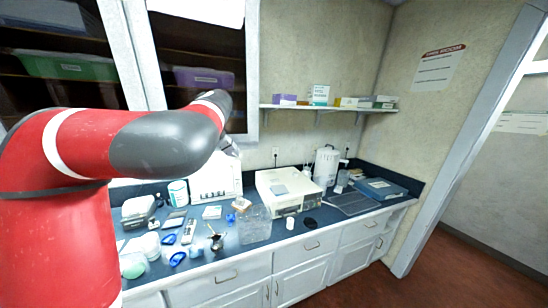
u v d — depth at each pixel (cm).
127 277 54.5
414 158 116.0
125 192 94.5
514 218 142.9
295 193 89.4
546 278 130.6
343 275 119.9
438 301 118.0
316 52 109.2
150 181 99.2
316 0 97.2
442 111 99.3
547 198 127.4
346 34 112.7
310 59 109.4
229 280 71.6
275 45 97.8
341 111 136.7
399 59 119.8
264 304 90.9
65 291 17.6
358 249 112.1
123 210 78.2
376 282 129.9
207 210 91.9
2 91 53.0
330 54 113.6
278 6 90.8
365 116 150.0
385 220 111.3
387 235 139.5
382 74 133.0
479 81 84.4
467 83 88.5
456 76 92.3
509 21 74.4
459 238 177.9
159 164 17.0
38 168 15.7
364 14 112.3
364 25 115.4
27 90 60.0
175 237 74.1
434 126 103.7
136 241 72.2
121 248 68.7
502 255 150.8
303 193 89.9
